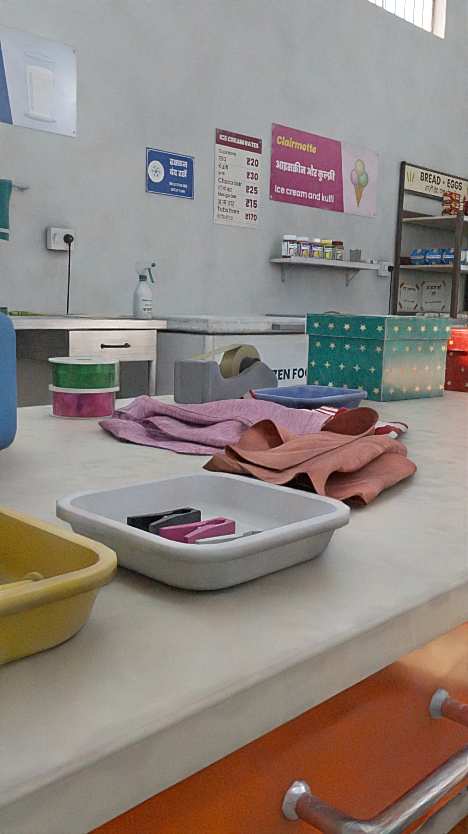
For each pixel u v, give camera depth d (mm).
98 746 218
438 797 311
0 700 241
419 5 5314
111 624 300
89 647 279
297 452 599
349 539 418
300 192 4359
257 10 3959
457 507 492
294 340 3425
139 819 247
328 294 4656
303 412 739
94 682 254
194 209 3817
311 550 372
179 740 237
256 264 4179
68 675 258
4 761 209
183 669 265
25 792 200
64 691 248
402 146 5021
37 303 3259
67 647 279
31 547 326
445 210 4915
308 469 491
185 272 3825
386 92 4827
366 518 460
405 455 623
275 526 417
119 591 334
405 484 552
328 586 347
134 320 2957
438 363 1097
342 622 308
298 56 4218
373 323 1022
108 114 3397
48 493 497
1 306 3143
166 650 279
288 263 4294
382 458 572
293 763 304
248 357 1000
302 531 352
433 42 5131
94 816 216
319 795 319
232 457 587
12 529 337
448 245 5579
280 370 3381
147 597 328
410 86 5004
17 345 3016
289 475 539
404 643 328
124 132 3468
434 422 857
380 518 461
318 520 362
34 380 3293
